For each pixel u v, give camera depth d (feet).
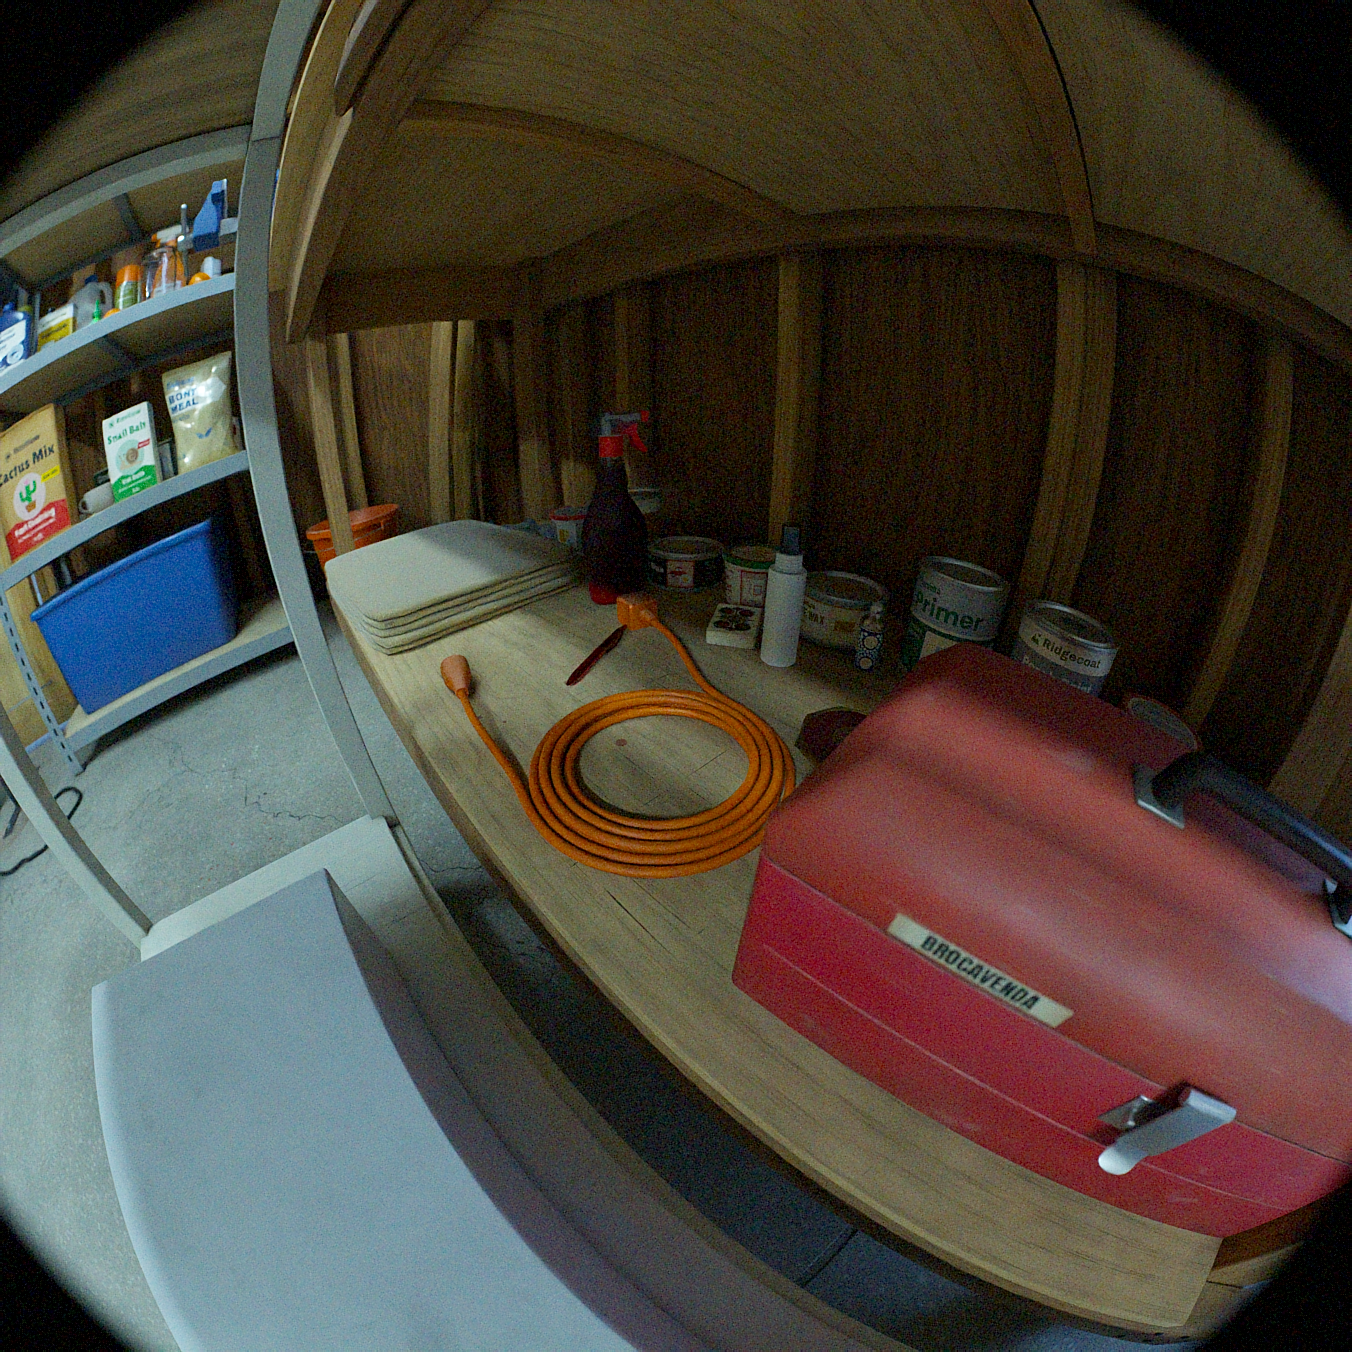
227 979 0.513
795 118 0.613
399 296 2.301
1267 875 0.245
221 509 3.014
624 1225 0.495
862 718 1.404
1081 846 0.359
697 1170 0.875
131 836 1.561
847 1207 0.500
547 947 1.133
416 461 4.705
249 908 0.643
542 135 0.655
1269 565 0.825
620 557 2.054
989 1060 0.391
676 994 0.759
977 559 1.978
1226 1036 0.166
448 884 1.669
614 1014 0.911
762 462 2.674
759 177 0.999
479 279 2.599
